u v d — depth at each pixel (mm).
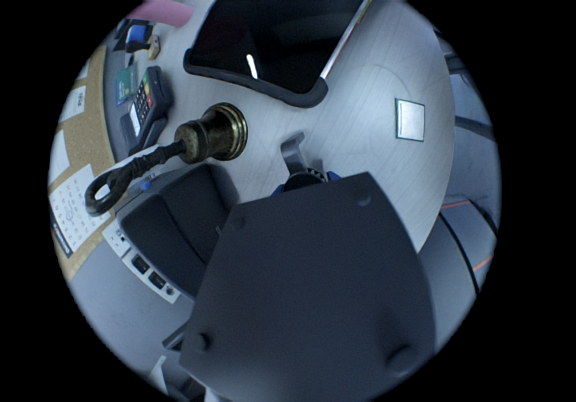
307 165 133
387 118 82
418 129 69
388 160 100
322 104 99
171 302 257
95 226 117
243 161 155
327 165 126
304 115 109
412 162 88
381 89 71
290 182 93
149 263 82
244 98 116
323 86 65
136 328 111
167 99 118
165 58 99
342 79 81
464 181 357
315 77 66
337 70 78
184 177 132
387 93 71
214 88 117
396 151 92
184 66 75
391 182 108
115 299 104
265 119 122
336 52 51
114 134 172
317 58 58
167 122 162
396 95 67
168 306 262
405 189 104
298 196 52
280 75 71
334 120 103
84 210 89
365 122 93
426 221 104
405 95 63
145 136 153
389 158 98
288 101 78
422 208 101
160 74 99
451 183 459
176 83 122
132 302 153
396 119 77
